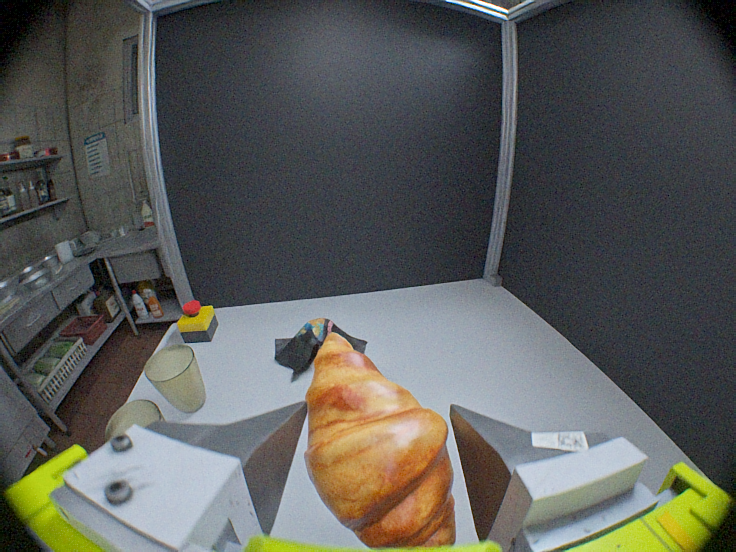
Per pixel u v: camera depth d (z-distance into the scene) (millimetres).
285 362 453
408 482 76
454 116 550
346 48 440
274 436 72
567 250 479
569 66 353
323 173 551
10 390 484
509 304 636
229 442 58
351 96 490
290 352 452
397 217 632
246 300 637
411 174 593
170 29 322
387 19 422
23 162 752
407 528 68
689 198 209
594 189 388
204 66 388
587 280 434
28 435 518
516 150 581
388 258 675
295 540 199
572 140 411
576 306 465
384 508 73
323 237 614
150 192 445
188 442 54
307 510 234
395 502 74
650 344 293
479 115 559
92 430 893
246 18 361
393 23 428
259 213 556
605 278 390
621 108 283
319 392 110
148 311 1806
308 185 555
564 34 328
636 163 288
